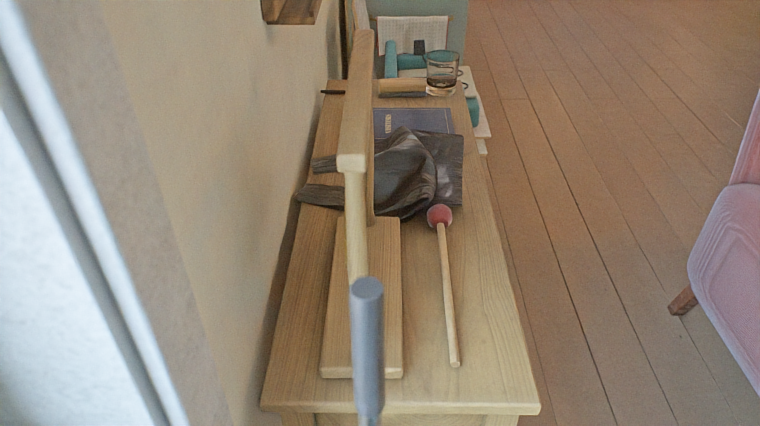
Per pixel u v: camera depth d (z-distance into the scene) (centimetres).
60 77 28.4
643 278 197.8
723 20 408.6
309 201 102.1
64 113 28.8
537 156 262.9
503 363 73.6
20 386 41.2
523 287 194.3
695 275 158.9
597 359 170.0
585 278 197.8
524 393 70.0
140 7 41.6
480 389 70.4
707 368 167.6
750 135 145.6
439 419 76.2
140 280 37.4
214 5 59.1
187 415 46.4
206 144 56.4
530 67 345.8
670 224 221.9
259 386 80.3
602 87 322.2
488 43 378.3
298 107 114.0
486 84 326.7
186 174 50.8
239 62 68.8
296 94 111.5
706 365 168.6
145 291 38.1
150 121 43.2
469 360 73.9
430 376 72.0
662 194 238.0
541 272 200.3
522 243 213.0
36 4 26.5
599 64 348.4
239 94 68.8
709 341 175.6
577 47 371.2
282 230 97.0
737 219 140.2
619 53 362.2
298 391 70.3
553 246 211.5
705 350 172.9
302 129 119.4
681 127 284.1
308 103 128.4
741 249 138.0
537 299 189.8
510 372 72.4
